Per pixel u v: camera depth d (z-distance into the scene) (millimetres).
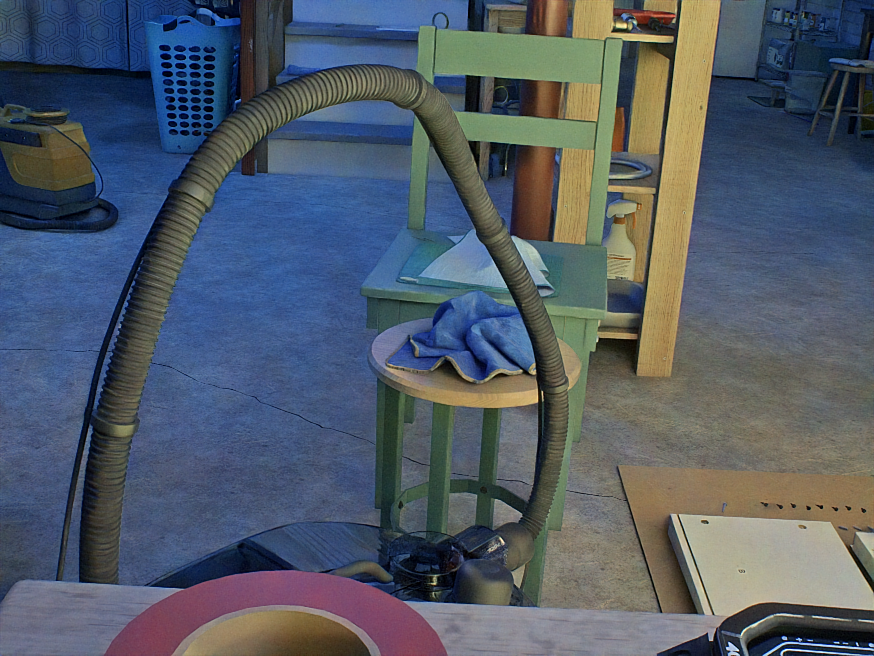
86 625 245
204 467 2157
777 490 2173
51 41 7085
